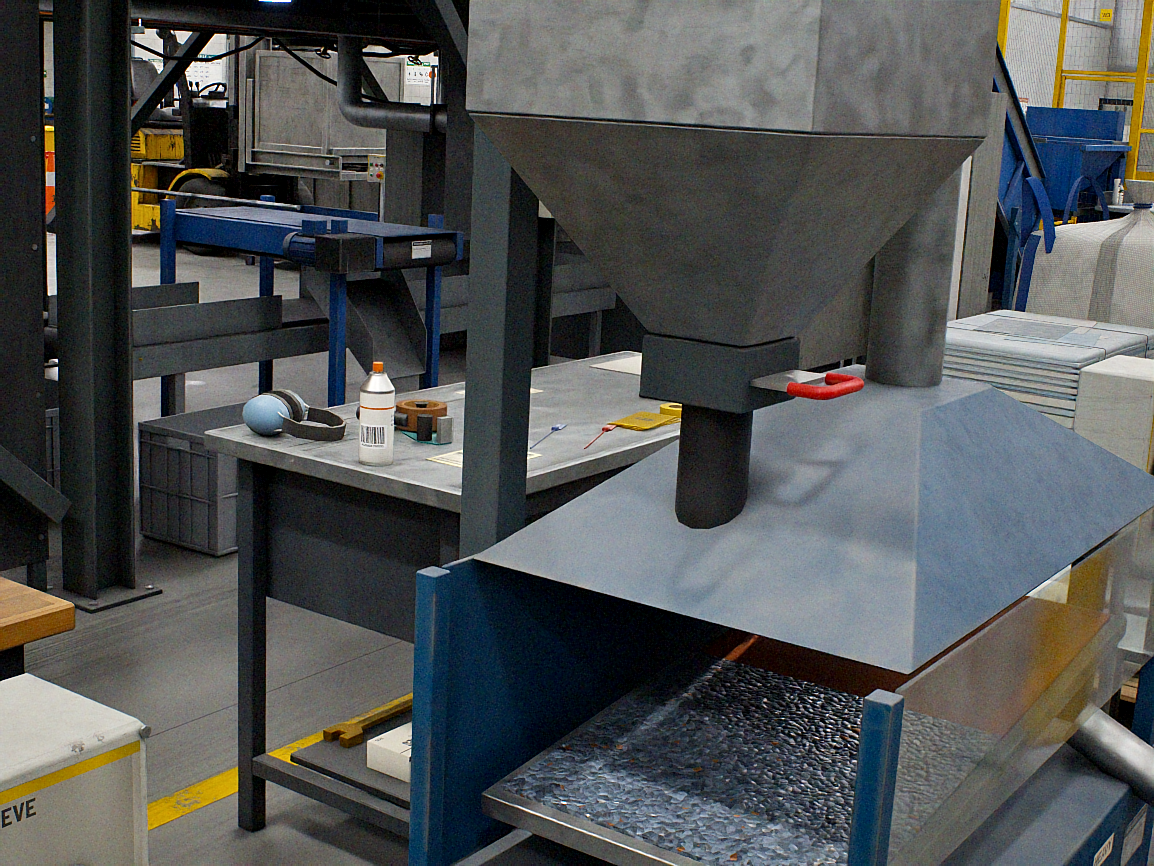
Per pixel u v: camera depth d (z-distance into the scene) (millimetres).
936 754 1864
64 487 4783
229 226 6628
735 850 1670
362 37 8492
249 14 7207
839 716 1961
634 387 3934
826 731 1924
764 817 1734
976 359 5307
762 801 1766
